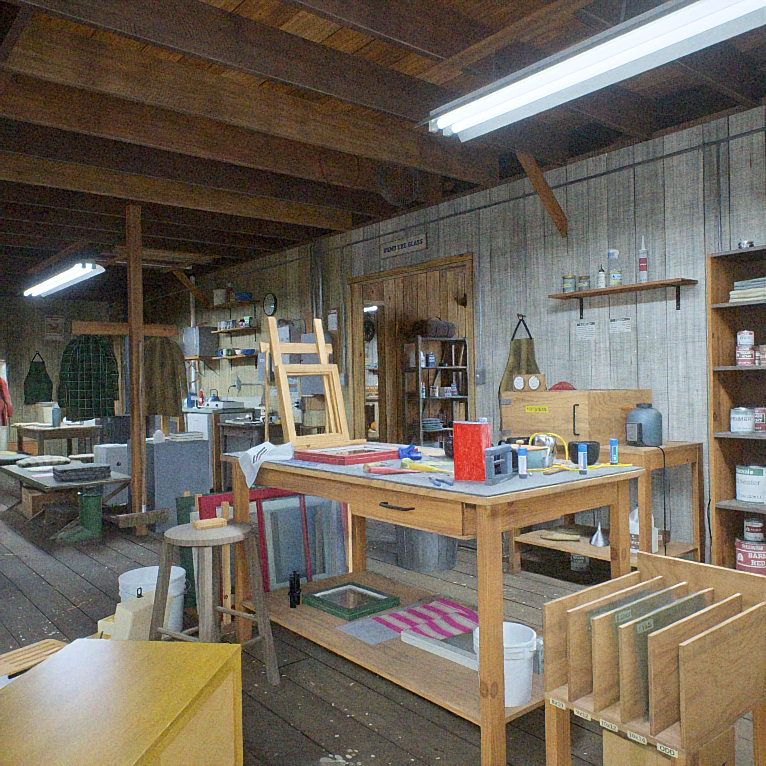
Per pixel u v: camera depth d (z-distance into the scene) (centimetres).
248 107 380.0
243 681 273.7
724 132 381.7
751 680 180.9
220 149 435.4
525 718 239.8
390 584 325.7
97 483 550.2
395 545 493.3
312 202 551.7
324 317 683.0
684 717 159.0
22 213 584.9
